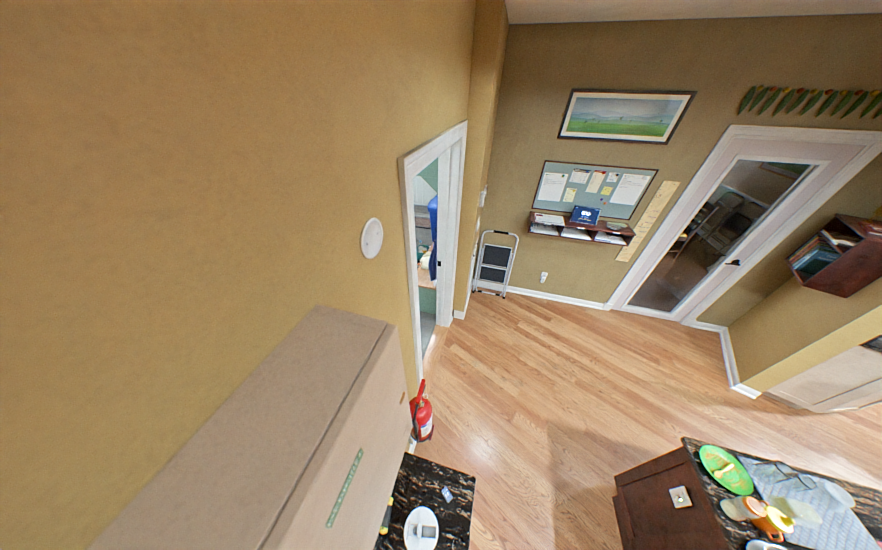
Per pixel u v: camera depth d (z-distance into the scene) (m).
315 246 0.447
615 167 2.118
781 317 2.180
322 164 0.427
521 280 3.177
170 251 0.246
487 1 1.262
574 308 3.090
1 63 0.150
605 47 1.708
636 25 1.610
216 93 0.259
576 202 2.388
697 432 1.993
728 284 2.474
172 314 0.257
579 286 2.989
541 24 1.724
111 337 0.217
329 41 0.392
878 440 1.970
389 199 0.711
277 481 0.266
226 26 0.257
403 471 1.067
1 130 0.154
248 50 0.281
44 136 0.168
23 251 0.168
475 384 2.281
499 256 2.947
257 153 0.313
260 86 0.301
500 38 1.412
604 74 1.792
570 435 1.960
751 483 1.040
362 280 0.643
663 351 2.605
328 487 0.300
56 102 0.170
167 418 0.270
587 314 3.012
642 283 2.751
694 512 1.100
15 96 0.156
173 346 0.263
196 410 0.298
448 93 1.096
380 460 0.501
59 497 0.205
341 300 0.564
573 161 2.188
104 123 0.192
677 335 2.778
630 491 1.502
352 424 0.335
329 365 0.376
